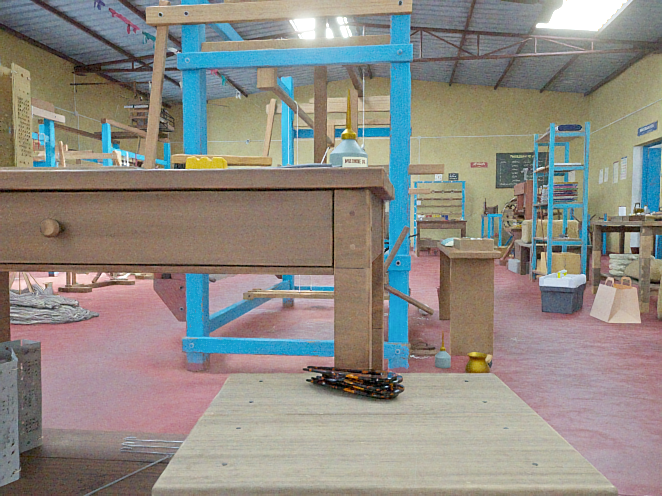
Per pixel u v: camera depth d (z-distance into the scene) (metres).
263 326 3.780
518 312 4.374
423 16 9.181
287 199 0.865
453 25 9.458
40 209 0.920
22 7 7.933
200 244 0.887
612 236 11.263
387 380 0.636
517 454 0.490
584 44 9.661
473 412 0.597
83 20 8.558
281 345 2.555
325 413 0.594
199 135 2.591
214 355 2.964
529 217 8.263
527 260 7.627
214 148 14.042
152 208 0.895
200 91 2.585
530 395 2.291
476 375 0.740
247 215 0.875
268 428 0.549
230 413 0.594
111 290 5.767
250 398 0.643
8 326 1.442
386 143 13.467
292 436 0.529
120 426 1.947
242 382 0.707
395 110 2.466
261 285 6.206
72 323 3.910
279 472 0.454
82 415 2.060
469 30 9.360
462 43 10.080
